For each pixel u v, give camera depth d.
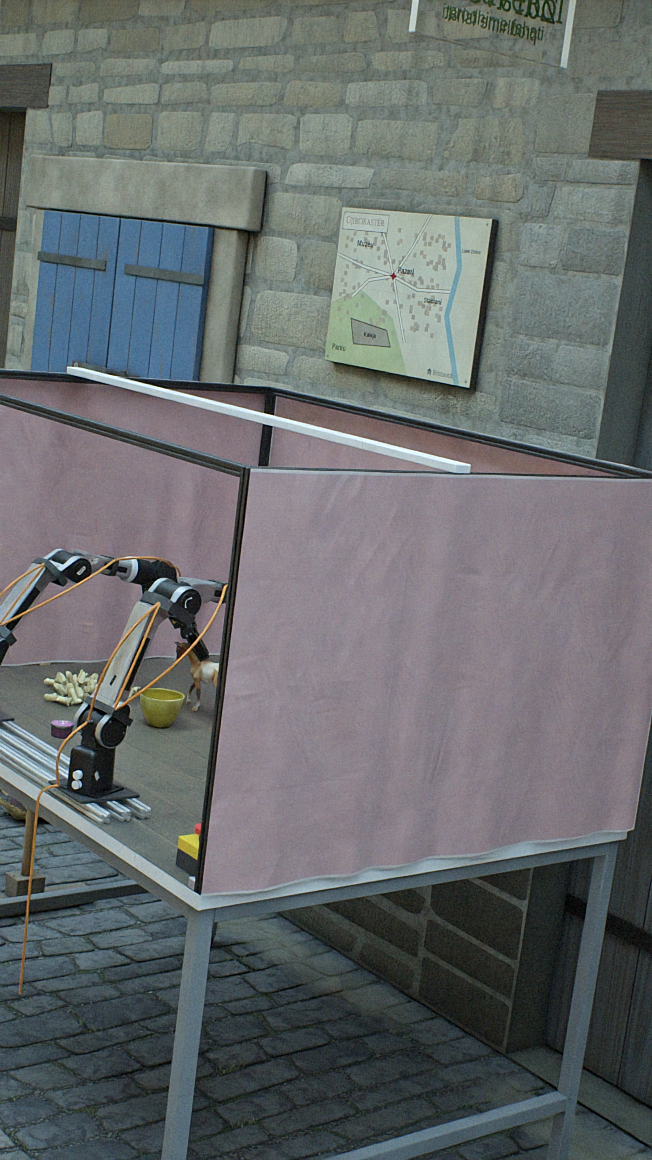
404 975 4.513
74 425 3.123
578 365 3.966
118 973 4.421
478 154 4.216
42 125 5.939
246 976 4.497
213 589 3.285
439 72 4.322
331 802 2.947
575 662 3.250
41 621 4.178
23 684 3.990
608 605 3.268
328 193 4.690
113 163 5.455
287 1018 4.281
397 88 4.448
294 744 2.855
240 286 4.997
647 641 3.361
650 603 3.343
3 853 5.165
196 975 2.873
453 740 3.104
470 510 2.991
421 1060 4.145
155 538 4.318
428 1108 3.907
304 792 2.900
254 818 2.836
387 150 4.487
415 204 4.407
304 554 2.776
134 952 4.561
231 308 4.995
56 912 4.765
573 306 3.975
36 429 4.041
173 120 5.287
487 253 4.163
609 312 3.889
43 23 5.920
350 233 4.578
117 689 3.182
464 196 4.260
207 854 2.808
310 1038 4.184
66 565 3.655
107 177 5.486
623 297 3.872
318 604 2.822
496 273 4.176
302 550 2.772
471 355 4.216
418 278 4.365
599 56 3.893
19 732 3.540
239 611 2.731
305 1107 3.842
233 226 4.941
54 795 3.235
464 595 3.032
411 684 2.997
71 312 5.659
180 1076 2.904
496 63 4.157
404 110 4.432
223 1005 4.311
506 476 3.024
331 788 2.939
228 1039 4.126
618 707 3.363
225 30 5.054
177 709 3.764
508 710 3.158
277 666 2.795
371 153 4.540
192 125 5.206
